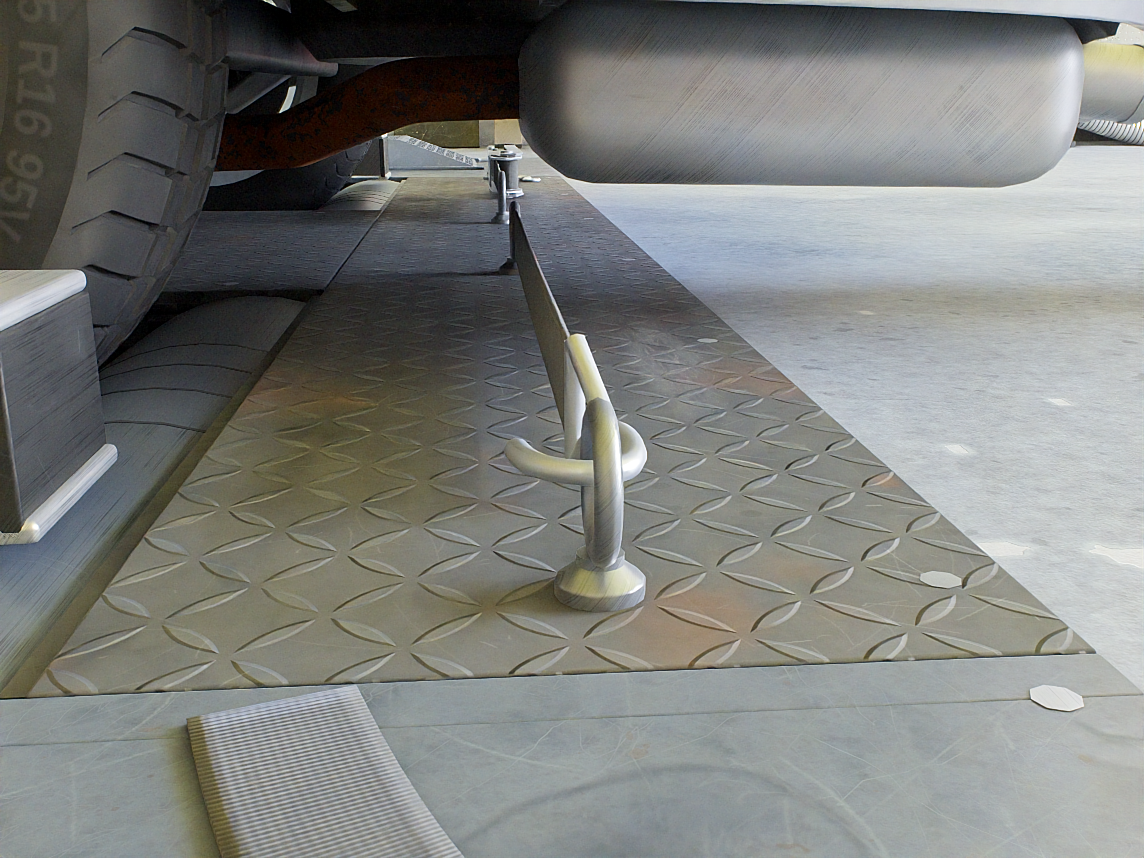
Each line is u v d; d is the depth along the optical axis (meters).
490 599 0.424
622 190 2.291
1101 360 0.821
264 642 0.391
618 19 0.813
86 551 0.495
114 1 0.593
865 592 0.430
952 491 0.551
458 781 0.312
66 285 0.506
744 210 1.890
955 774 0.315
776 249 1.414
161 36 0.620
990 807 0.301
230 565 0.455
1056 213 1.827
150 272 0.713
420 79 0.978
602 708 0.349
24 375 0.456
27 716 0.345
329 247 1.407
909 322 0.959
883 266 1.272
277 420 0.658
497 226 1.630
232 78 2.188
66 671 0.372
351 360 0.807
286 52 1.327
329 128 1.058
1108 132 4.119
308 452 0.599
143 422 0.672
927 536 0.484
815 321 0.965
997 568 0.451
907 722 0.341
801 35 0.821
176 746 0.329
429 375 0.764
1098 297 1.074
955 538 0.482
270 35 1.221
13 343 0.446
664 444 0.612
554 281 1.148
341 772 0.312
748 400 0.700
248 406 0.688
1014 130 0.848
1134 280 1.171
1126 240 1.489
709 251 1.397
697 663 0.376
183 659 0.380
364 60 1.344
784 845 0.285
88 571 0.478
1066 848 0.284
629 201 2.055
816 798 0.304
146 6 0.605
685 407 0.684
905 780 0.312
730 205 1.976
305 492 0.539
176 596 0.427
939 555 0.464
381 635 0.396
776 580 0.440
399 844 0.282
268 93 2.142
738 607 0.417
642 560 0.460
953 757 0.323
